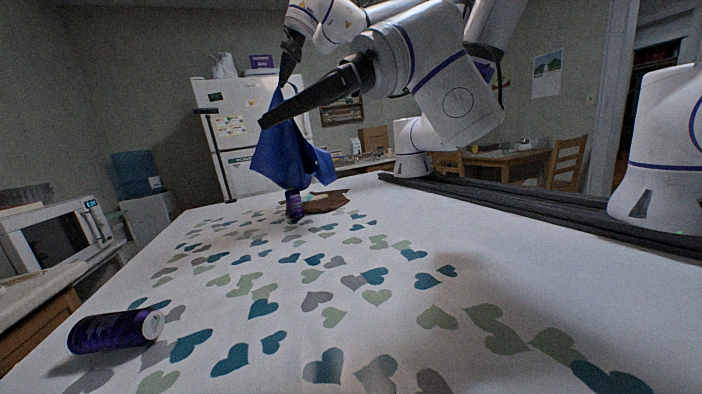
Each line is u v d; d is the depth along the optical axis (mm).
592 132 2274
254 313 445
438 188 998
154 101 2166
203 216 1201
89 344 377
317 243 703
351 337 362
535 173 2840
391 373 300
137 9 2006
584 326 327
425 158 1213
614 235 514
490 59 443
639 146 468
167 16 2079
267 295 493
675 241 438
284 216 1009
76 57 1941
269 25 2349
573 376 269
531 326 338
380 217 842
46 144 1491
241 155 1800
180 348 387
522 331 332
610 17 1986
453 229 671
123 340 377
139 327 384
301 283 517
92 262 1065
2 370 543
